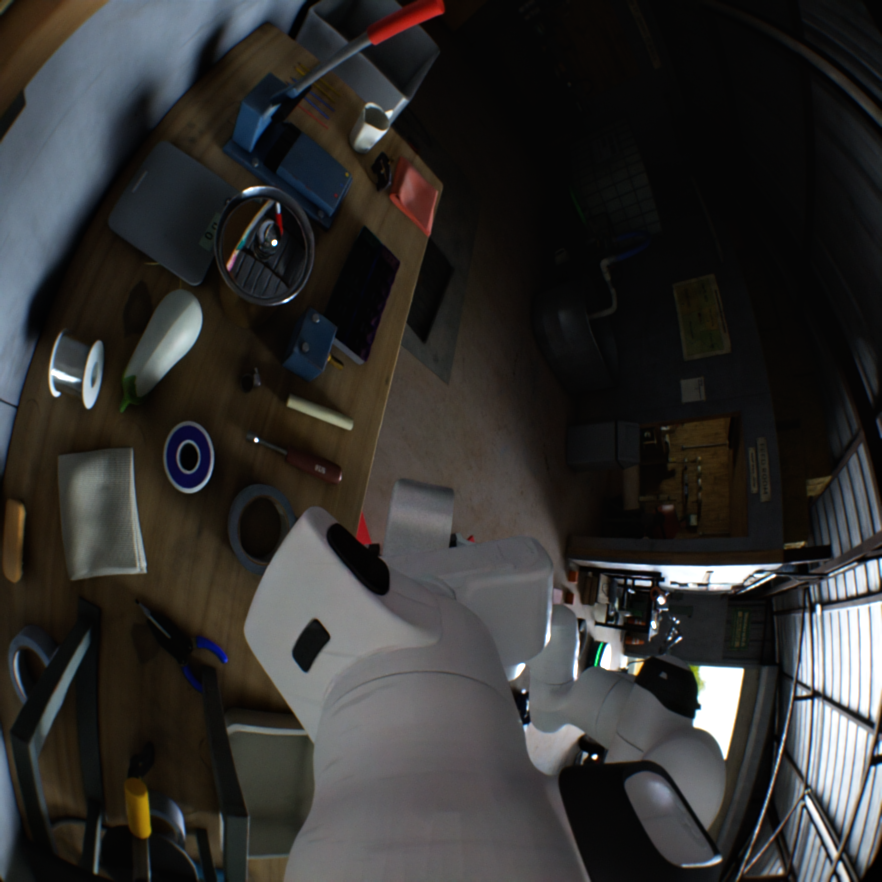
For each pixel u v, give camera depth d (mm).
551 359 3081
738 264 2265
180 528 369
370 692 88
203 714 346
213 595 394
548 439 3053
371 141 596
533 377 2913
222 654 378
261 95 367
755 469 1858
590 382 3164
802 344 1596
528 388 2828
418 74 941
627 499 5582
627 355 3303
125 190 274
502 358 2558
